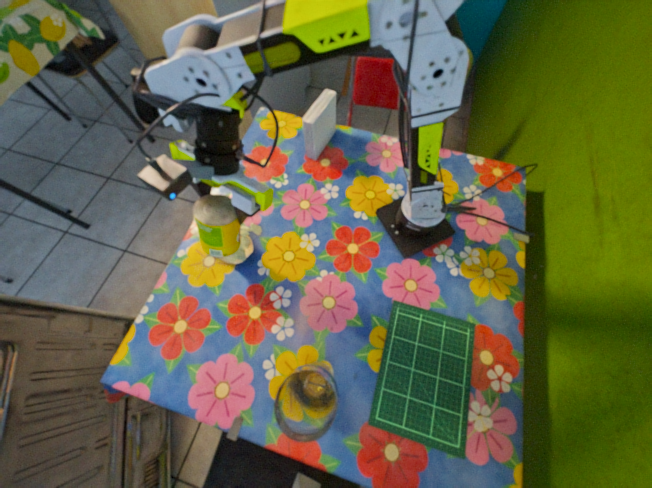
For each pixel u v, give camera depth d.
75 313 0.791
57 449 0.641
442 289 0.557
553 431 0.497
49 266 1.366
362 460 0.440
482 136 1.353
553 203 0.676
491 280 0.565
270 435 0.454
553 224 0.654
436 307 0.542
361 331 0.523
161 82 0.264
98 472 0.734
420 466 0.437
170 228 1.455
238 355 0.506
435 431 0.454
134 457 0.852
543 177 0.748
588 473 0.417
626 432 0.382
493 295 0.552
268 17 0.242
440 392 0.478
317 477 0.659
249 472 0.664
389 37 0.224
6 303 0.623
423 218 0.535
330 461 0.439
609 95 0.593
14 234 1.441
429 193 0.452
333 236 0.608
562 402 0.495
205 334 0.521
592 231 0.536
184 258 0.586
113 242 1.421
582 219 0.570
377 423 0.459
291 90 1.627
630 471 0.365
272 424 0.461
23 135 1.734
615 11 0.650
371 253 0.591
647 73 0.514
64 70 1.307
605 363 0.438
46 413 0.637
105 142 1.709
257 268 0.577
